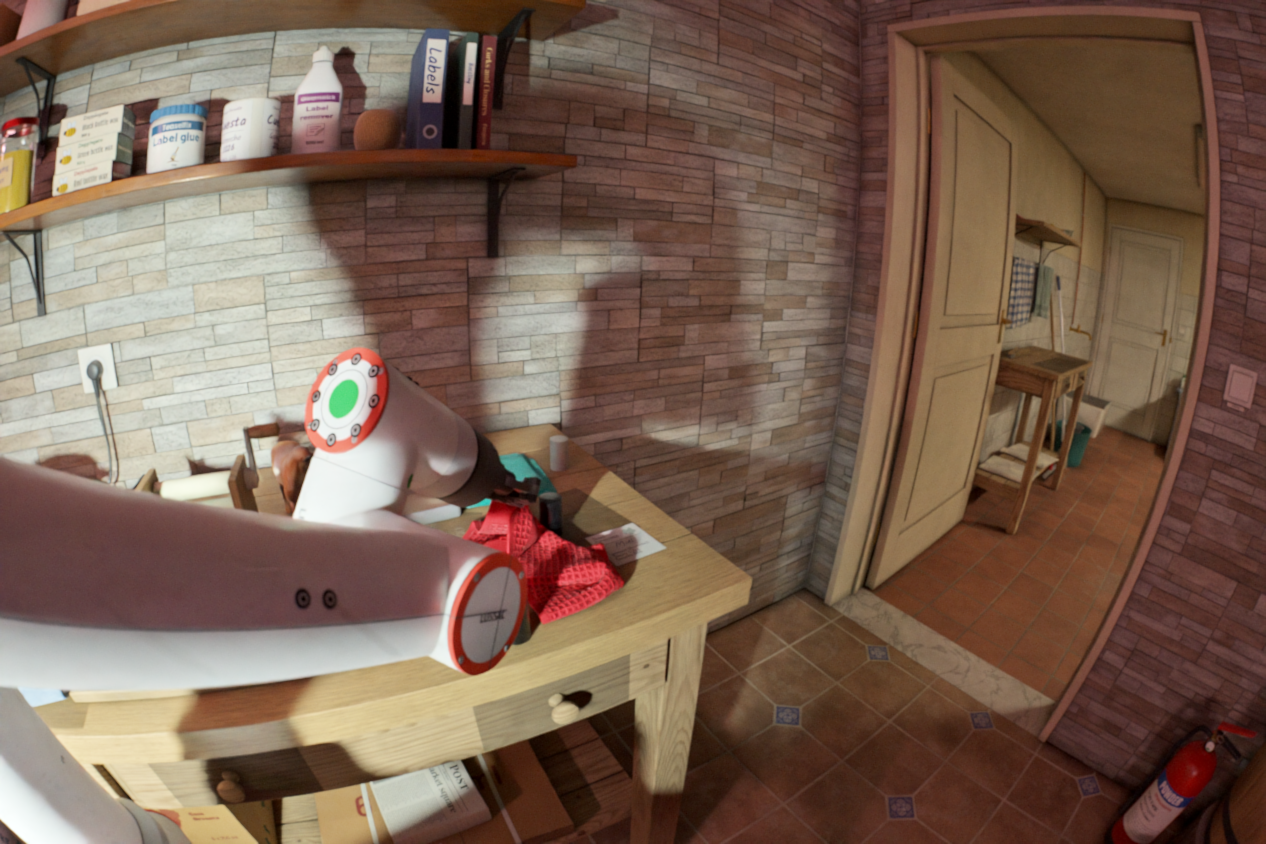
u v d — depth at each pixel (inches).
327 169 25.94
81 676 3.11
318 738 14.86
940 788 40.30
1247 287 23.59
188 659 4.71
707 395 55.30
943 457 79.18
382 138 26.88
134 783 10.76
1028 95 79.35
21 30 8.38
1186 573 30.32
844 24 51.91
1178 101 49.76
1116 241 145.01
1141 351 143.49
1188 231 116.47
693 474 57.43
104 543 3.87
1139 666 33.67
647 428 52.47
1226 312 26.00
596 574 23.72
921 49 51.61
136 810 6.55
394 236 34.93
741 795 42.91
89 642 3.25
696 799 42.62
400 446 13.83
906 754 45.67
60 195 14.96
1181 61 37.75
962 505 93.54
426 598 9.79
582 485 34.53
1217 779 20.87
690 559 26.81
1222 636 25.59
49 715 8.37
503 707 20.44
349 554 8.35
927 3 44.55
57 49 11.83
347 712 15.36
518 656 19.38
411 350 38.16
